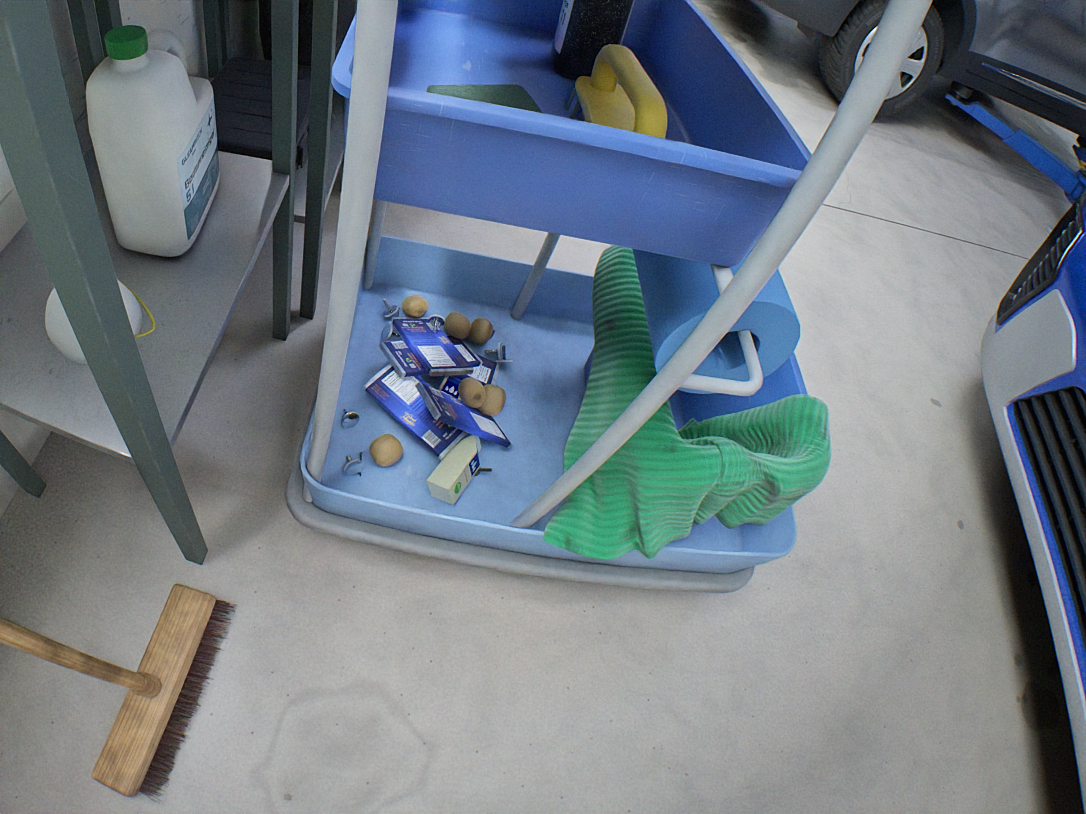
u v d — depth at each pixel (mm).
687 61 475
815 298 1079
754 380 362
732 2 2791
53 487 910
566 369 885
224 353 1137
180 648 615
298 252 1349
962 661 333
